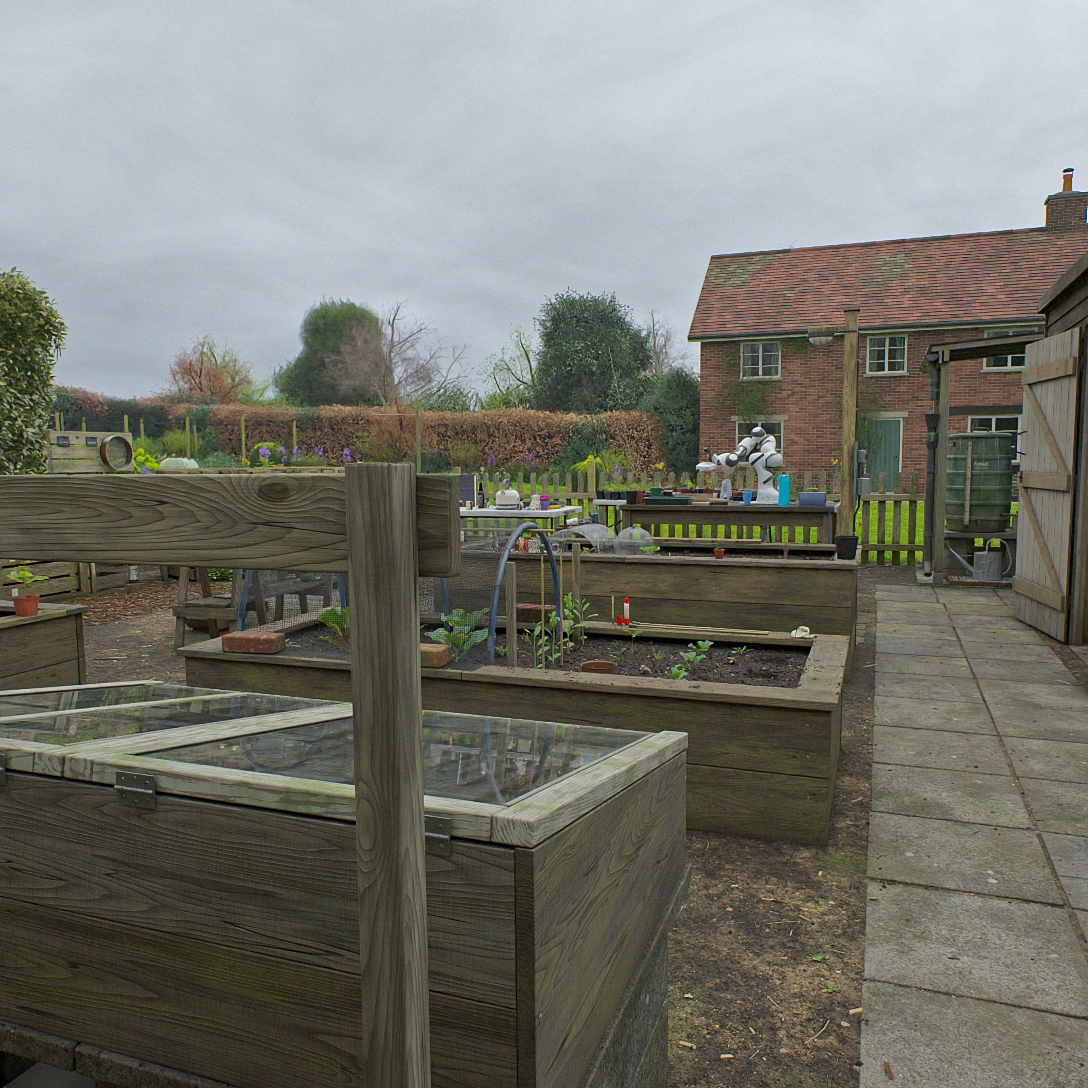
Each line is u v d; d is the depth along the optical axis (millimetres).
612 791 1212
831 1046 1813
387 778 767
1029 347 6197
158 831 1106
